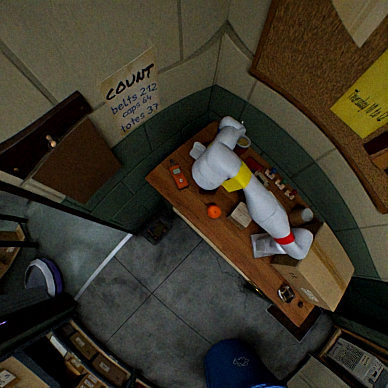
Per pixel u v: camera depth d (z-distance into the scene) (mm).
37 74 207
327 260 636
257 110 607
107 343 1564
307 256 627
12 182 266
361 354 1187
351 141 357
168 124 679
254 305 1710
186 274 1664
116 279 1604
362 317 1131
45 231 1543
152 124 599
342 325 1613
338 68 292
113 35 232
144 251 1638
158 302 1631
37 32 197
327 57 292
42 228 1539
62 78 221
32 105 218
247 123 731
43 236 1538
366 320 1074
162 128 673
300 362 1741
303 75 324
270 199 400
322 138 465
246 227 844
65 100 235
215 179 361
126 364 1571
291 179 837
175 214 1677
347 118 326
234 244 836
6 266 1272
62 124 261
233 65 422
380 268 602
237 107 672
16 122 219
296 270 645
